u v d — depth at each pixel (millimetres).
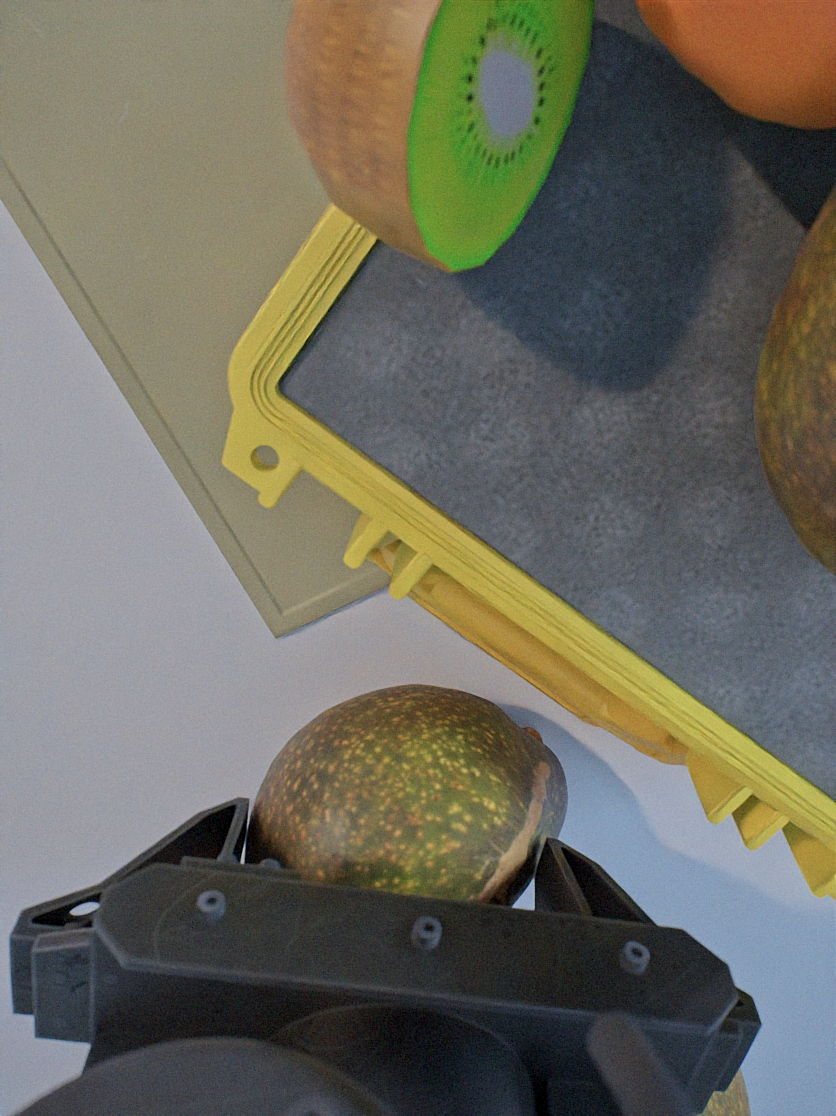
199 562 277
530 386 190
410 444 195
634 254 180
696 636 207
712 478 195
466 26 124
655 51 168
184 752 300
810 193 175
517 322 186
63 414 264
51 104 235
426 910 170
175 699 293
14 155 239
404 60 119
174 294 250
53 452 268
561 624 205
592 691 267
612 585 204
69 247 246
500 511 199
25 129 237
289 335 185
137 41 229
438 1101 157
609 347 186
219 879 168
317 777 222
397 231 140
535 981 161
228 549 274
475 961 163
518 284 183
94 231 245
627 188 176
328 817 216
